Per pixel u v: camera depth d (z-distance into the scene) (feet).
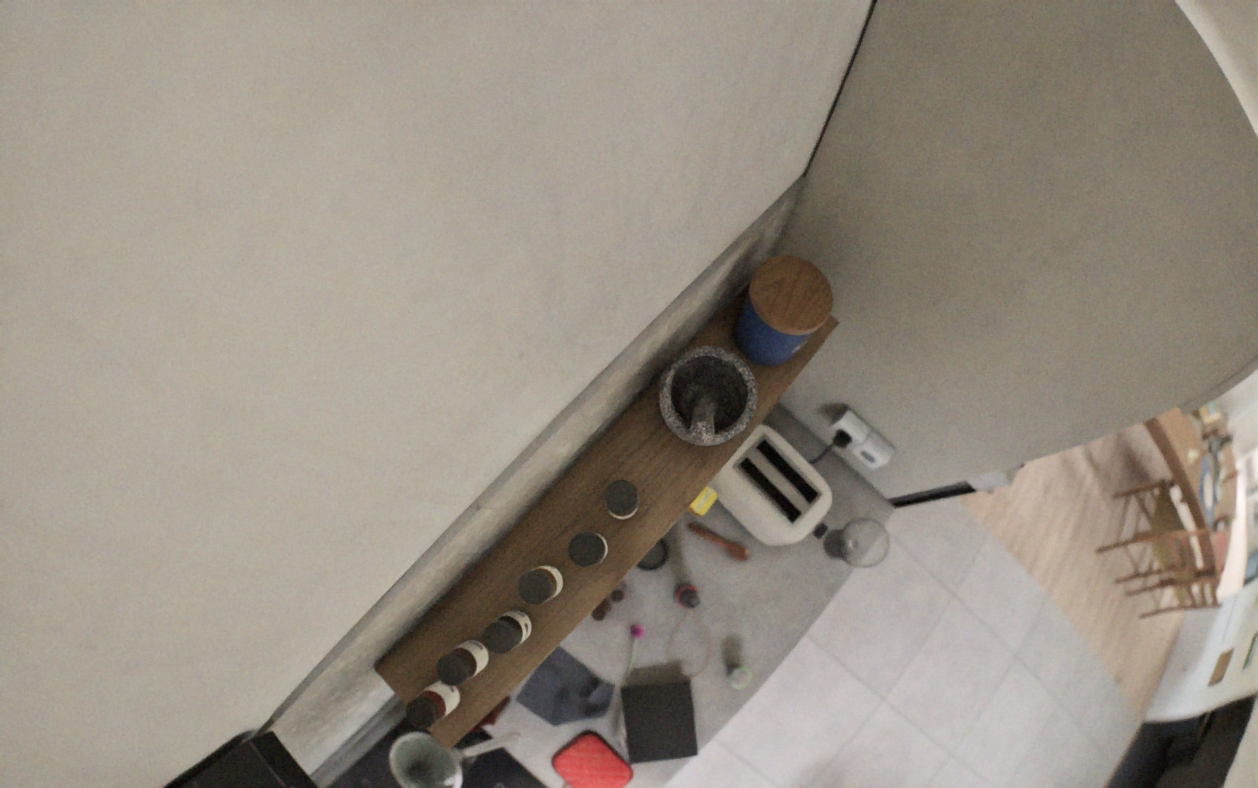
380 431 0.830
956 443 2.440
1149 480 6.256
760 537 3.400
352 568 1.108
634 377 2.013
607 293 1.244
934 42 1.072
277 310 0.476
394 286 0.620
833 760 5.275
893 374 2.502
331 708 1.809
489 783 2.924
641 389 2.294
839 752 5.311
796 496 3.044
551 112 0.615
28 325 0.182
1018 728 5.065
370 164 0.453
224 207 0.340
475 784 2.917
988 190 1.318
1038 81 0.882
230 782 0.935
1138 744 3.934
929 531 6.306
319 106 0.355
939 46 1.070
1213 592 2.772
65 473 0.284
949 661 5.633
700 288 1.852
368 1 0.310
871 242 1.961
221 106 0.272
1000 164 1.208
